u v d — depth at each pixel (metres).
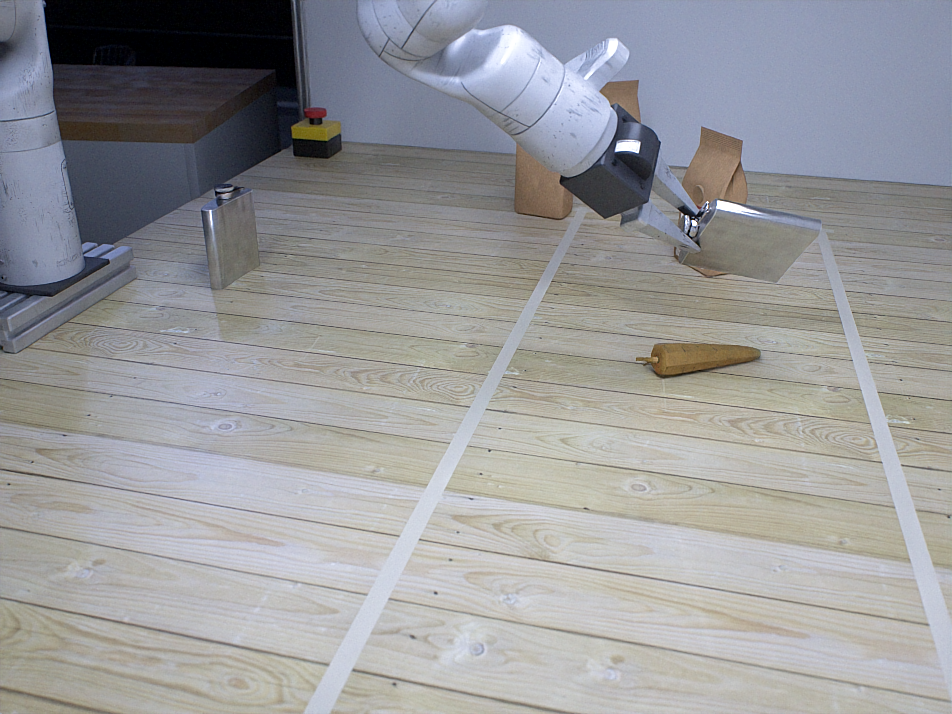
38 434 0.782
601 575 0.629
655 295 1.081
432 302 1.052
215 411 0.822
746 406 0.844
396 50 0.676
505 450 0.770
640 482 0.731
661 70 1.552
